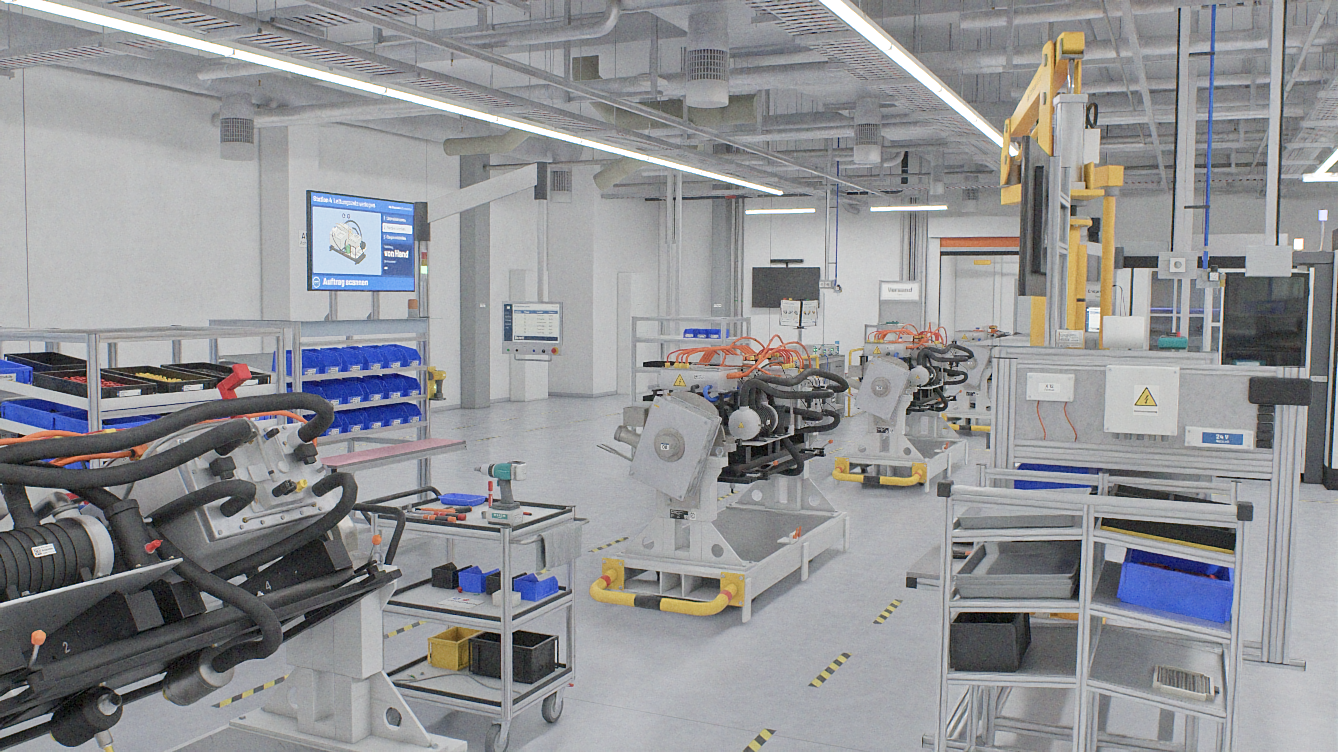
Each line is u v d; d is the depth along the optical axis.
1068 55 5.634
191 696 2.917
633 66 13.700
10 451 2.489
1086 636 3.162
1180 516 3.039
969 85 14.666
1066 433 3.791
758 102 11.109
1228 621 3.137
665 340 11.061
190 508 2.748
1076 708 3.186
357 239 7.027
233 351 12.893
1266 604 3.551
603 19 8.180
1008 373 3.849
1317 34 7.926
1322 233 10.434
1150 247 14.776
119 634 2.632
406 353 7.717
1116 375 3.629
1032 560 3.630
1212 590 3.117
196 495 2.730
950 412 14.169
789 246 19.865
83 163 11.018
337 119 12.076
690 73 8.394
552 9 10.976
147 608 2.651
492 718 4.167
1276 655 3.547
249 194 13.014
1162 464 3.658
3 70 8.141
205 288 12.485
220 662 2.881
